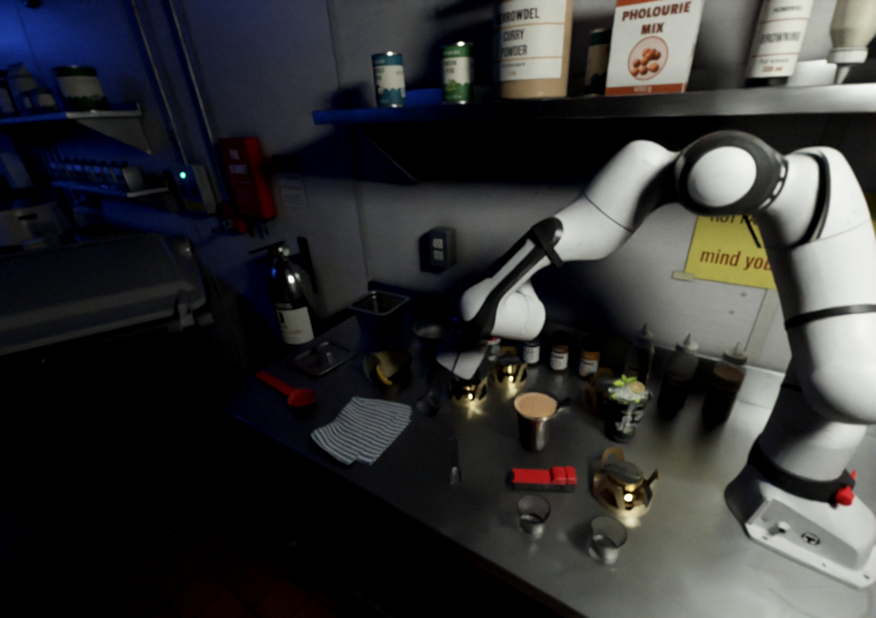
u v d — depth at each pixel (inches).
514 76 30.20
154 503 61.45
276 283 63.11
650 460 33.71
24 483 48.06
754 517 27.36
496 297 27.61
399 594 49.47
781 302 23.12
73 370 45.88
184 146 74.00
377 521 58.29
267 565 63.41
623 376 34.24
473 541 28.12
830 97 20.84
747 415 37.89
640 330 39.15
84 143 95.87
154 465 57.60
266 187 64.97
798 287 21.54
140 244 61.62
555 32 28.73
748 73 25.04
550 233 25.37
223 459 61.98
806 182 19.82
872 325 19.83
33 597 60.32
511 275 26.84
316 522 58.69
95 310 48.80
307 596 59.08
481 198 46.30
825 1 26.57
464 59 34.20
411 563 49.78
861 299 20.07
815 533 25.34
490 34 38.45
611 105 26.16
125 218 101.57
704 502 30.00
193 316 47.21
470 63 34.66
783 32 23.15
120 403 49.92
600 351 45.63
